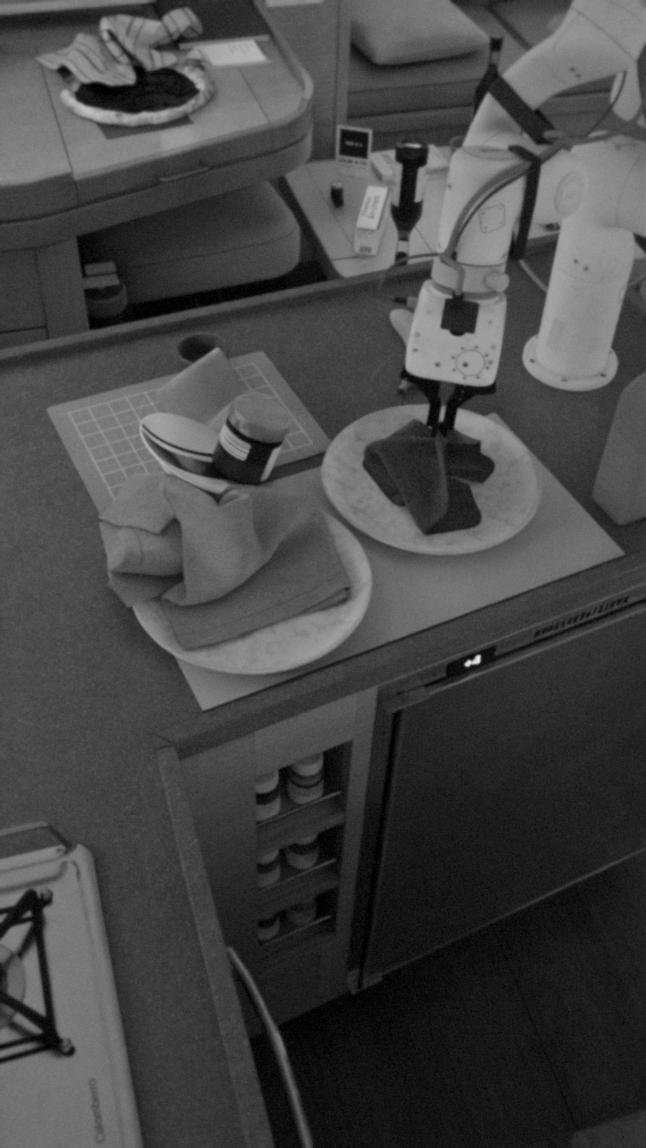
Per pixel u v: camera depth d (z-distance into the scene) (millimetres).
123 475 1348
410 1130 1725
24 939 948
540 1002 1867
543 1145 1711
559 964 1912
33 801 1046
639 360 1541
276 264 2598
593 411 1462
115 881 994
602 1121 1743
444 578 1250
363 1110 1743
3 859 996
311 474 1360
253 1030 1717
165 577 1214
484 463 1366
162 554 1204
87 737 1096
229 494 1241
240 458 1297
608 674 1405
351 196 2867
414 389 1482
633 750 1611
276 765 1215
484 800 1496
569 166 1147
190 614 1186
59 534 1281
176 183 2230
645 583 1312
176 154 2189
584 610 1286
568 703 1410
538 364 1510
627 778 1675
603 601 1295
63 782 1061
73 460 1363
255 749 1174
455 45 3251
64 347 1503
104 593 1223
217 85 2394
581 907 1984
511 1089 1771
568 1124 1738
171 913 975
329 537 1256
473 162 1108
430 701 1248
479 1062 1798
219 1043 902
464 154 1117
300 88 2396
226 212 2601
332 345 1542
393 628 1199
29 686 1135
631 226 1312
